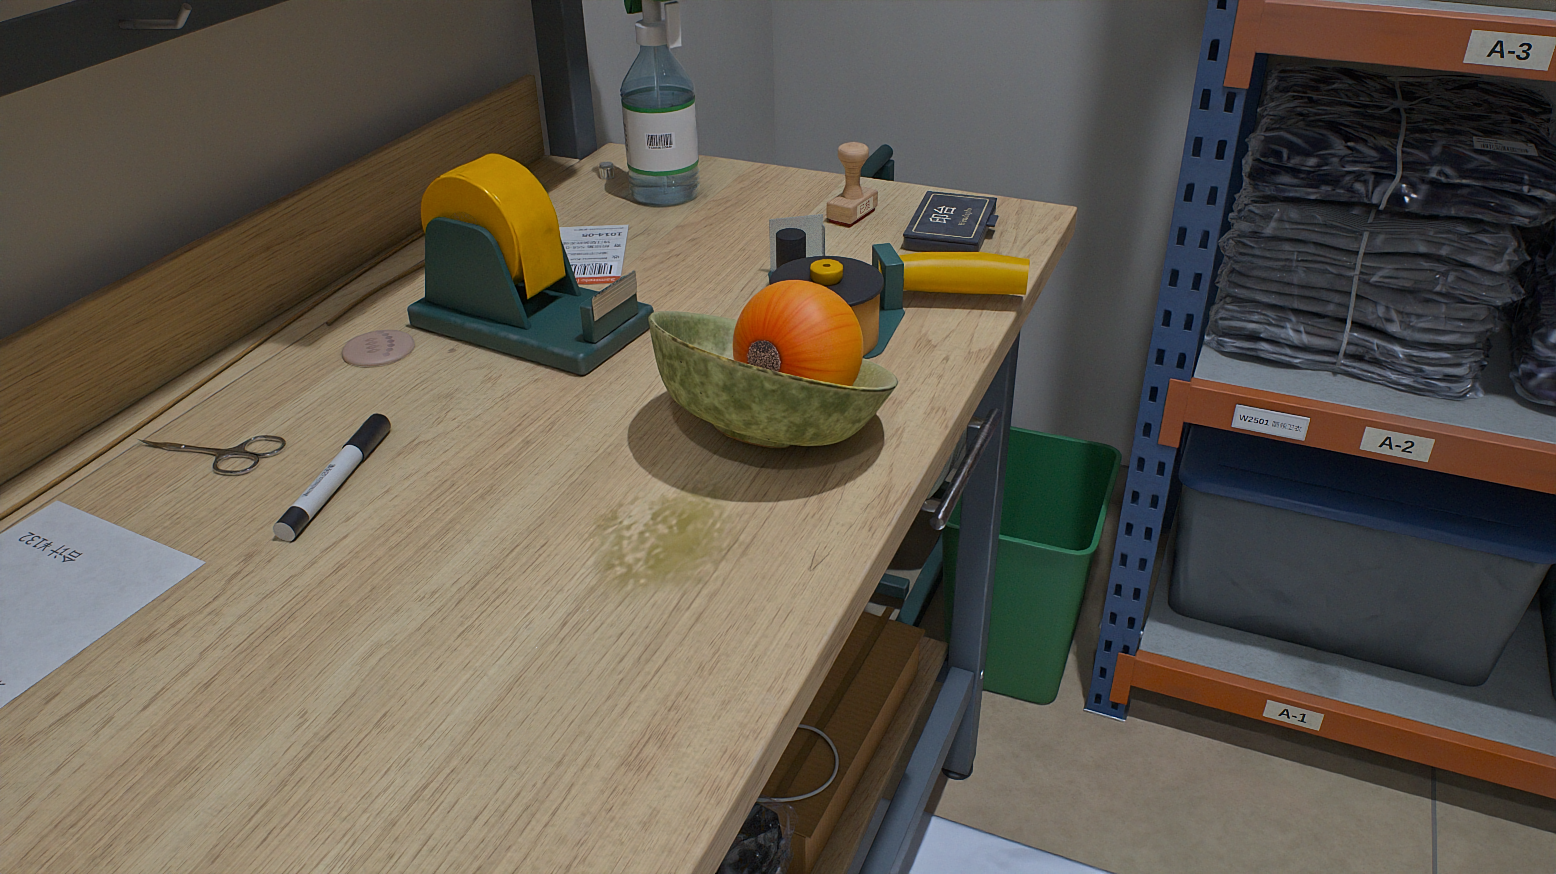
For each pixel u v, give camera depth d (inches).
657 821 22.53
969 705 59.89
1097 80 68.93
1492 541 55.96
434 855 21.98
